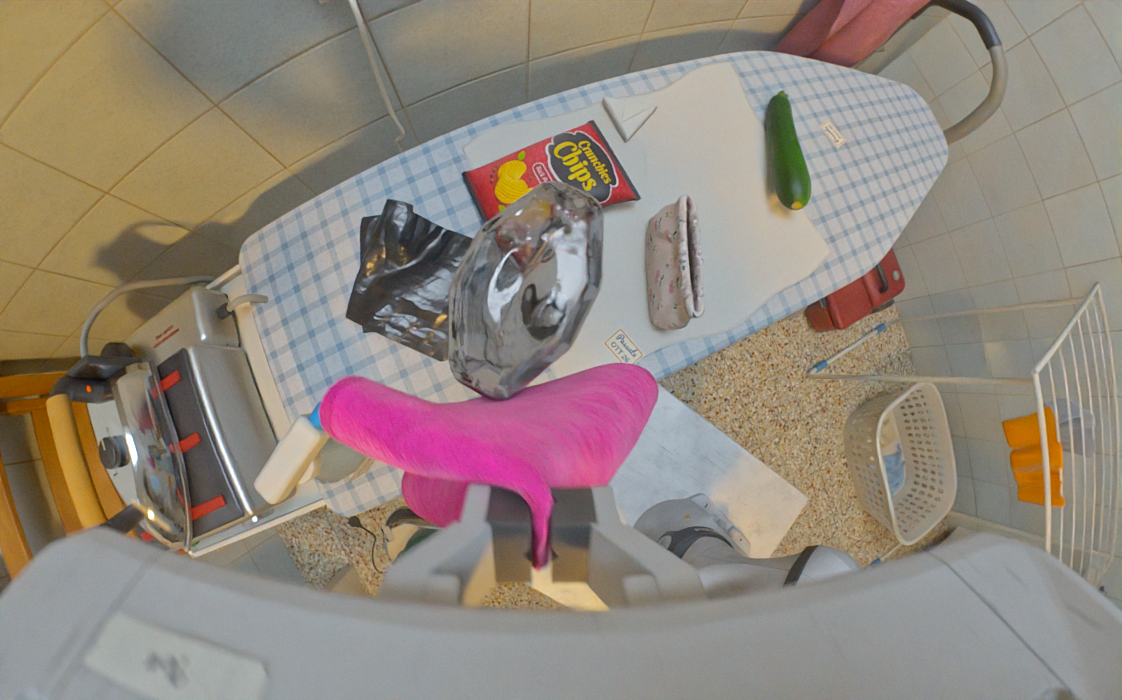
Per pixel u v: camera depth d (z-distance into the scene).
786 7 0.626
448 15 0.430
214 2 0.235
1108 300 0.610
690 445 0.721
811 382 1.472
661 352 0.519
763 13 0.636
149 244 0.483
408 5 0.384
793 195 0.488
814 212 0.549
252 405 0.450
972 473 1.331
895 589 0.054
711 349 0.525
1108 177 0.499
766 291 0.534
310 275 0.481
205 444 0.359
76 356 0.555
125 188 0.355
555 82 0.687
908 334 1.514
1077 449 0.632
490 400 0.227
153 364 0.344
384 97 0.433
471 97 0.632
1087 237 0.626
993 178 0.870
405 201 0.496
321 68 0.410
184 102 0.319
